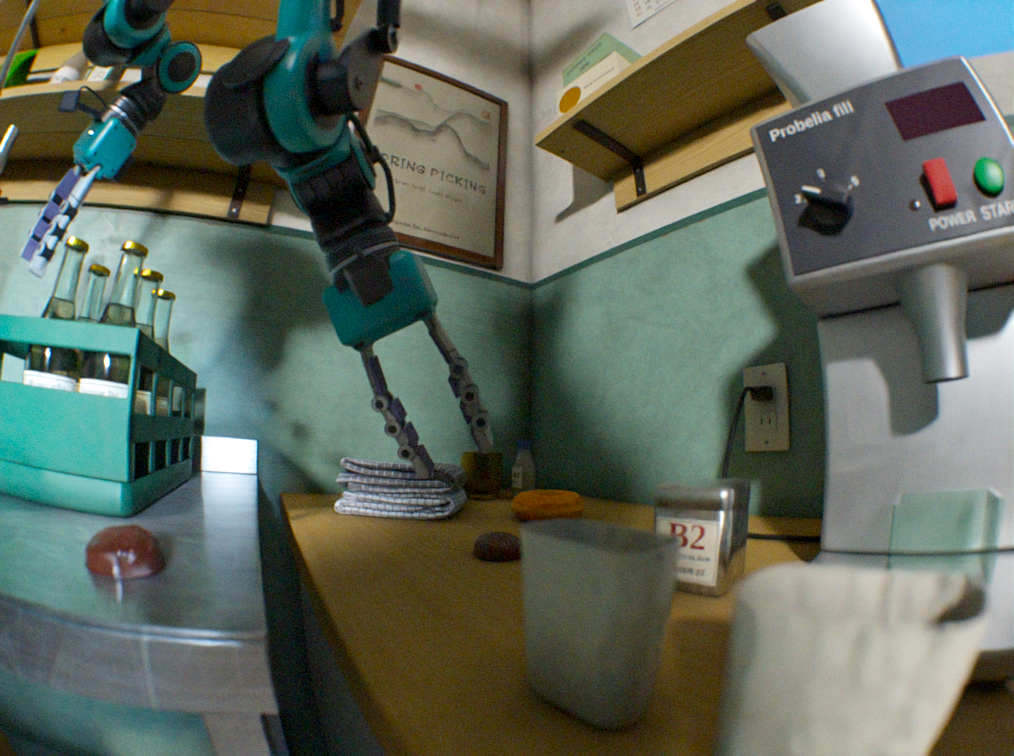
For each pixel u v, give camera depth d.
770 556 0.308
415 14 0.889
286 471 0.646
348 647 0.173
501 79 1.046
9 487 0.135
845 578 0.073
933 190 0.121
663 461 0.653
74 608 0.077
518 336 0.972
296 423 0.668
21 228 0.323
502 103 1.008
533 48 1.132
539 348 0.963
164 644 0.097
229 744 0.117
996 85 0.140
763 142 0.221
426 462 0.352
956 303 0.132
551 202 0.977
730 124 0.549
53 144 0.310
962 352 0.131
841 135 0.171
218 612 0.128
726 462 0.441
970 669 0.051
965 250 0.115
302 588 0.584
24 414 0.156
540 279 0.986
